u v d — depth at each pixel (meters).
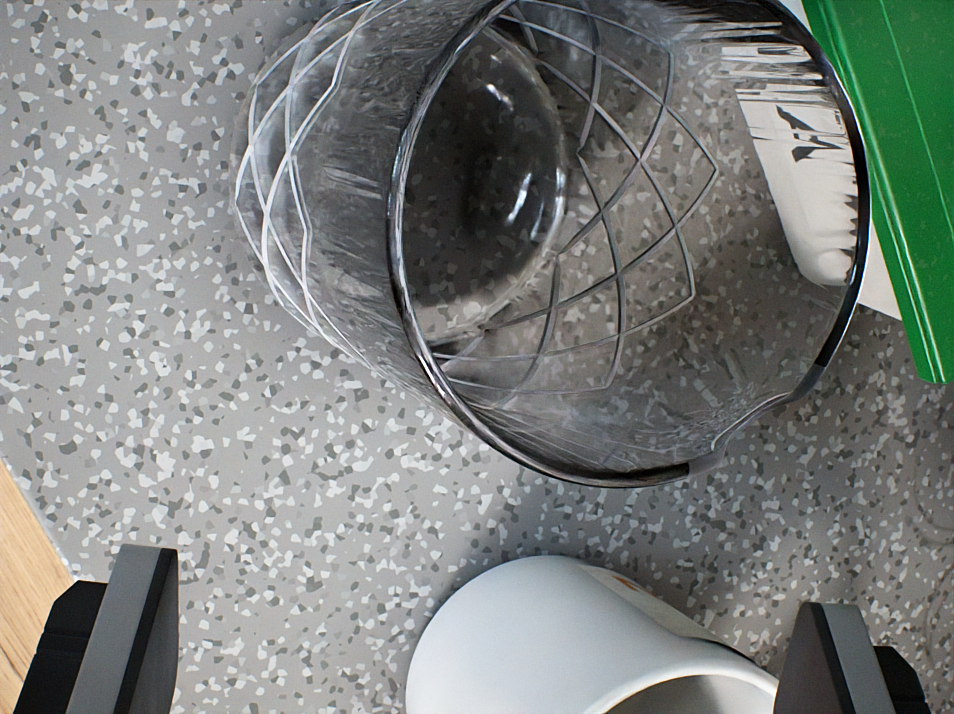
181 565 0.393
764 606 0.456
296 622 0.406
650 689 0.436
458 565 0.419
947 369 0.367
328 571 0.407
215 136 0.377
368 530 0.409
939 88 0.352
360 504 0.407
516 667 0.365
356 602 0.411
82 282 0.372
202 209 0.379
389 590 0.414
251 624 0.402
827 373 0.449
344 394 0.400
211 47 0.373
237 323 0.387
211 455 0.391
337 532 0.406
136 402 0.382
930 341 0.365
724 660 0.341
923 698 0.180
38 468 0.376
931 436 0.466
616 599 0.383
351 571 0.409
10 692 1.297
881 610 0.472
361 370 0.400
